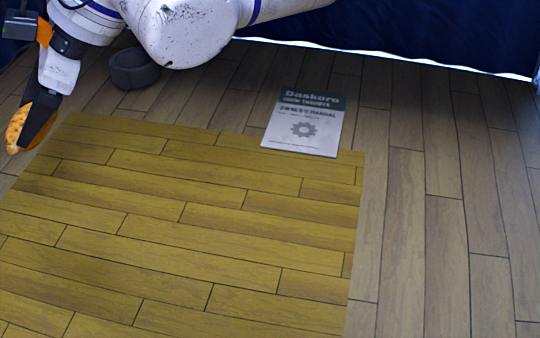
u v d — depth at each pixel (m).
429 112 1.094
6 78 1.182
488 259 0.790
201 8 0.473
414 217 0.861
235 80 1.171
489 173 0.948
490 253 0.800
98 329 0.685
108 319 0.699
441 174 0.944
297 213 0.863
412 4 1.178
